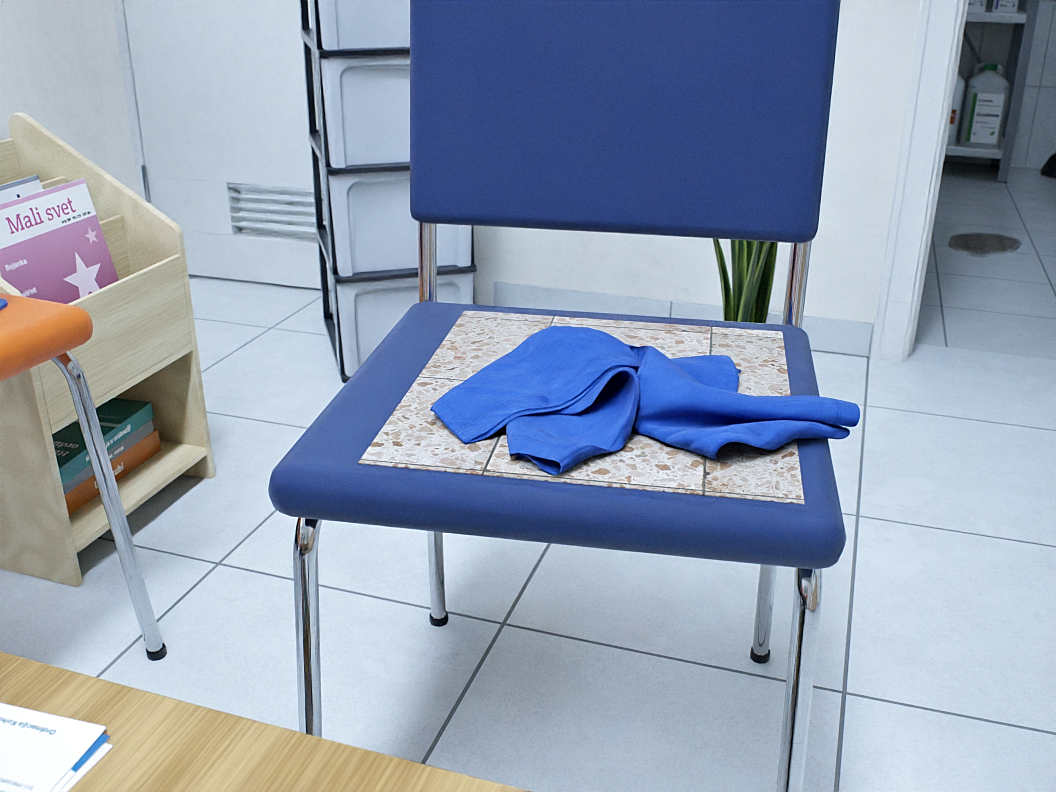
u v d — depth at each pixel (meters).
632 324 1.077
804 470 0.789
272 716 1.228
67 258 1.483
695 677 1.297
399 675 1.299
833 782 1.134
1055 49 4.005
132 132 2.660
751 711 1.240
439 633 1.378
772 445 0.803
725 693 1.270
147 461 1.687
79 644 1.347
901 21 2.001
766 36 0.987
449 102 1.059
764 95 1.003
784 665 1.319
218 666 1.311
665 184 1.043
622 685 1.283
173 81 2.567
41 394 1.348
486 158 1.068
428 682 1.287
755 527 0.729
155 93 2.597
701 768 1.154
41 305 1.129
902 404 2.054
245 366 2.217
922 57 2.002
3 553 1.488
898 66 2.035
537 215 1.075
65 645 1.345
